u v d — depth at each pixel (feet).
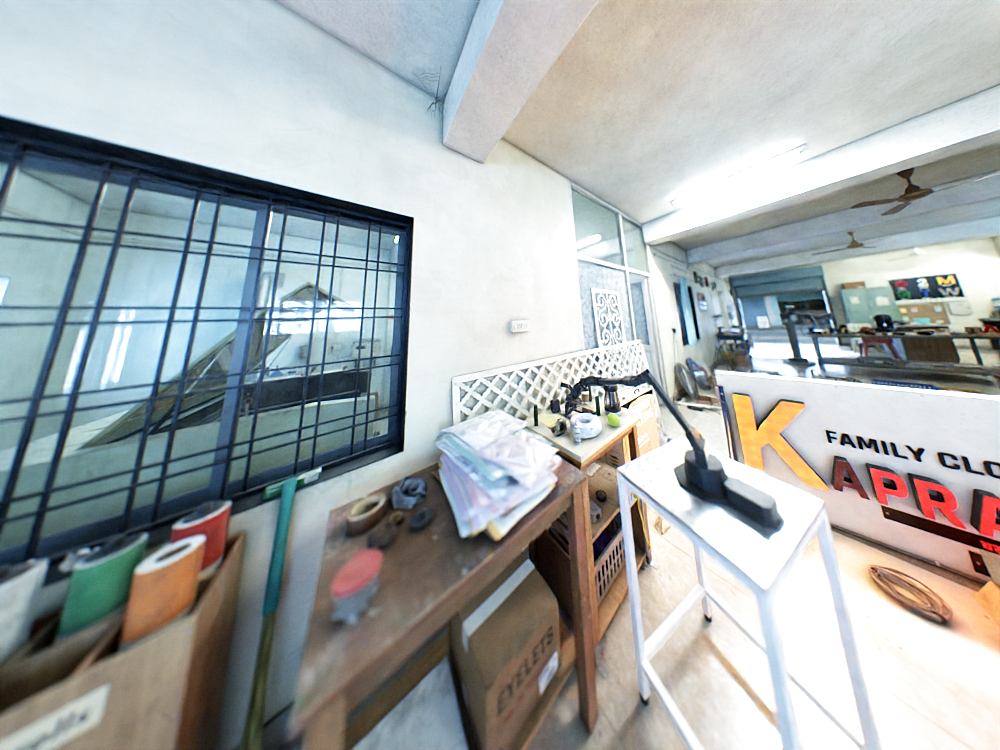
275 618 2.473
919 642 2.830
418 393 3.740
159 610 1.653
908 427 3.899
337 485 2.949
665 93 5.013
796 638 2.925
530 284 5.844
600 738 2.305
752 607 3.255
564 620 3.230
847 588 3.411
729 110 5.528
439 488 2.715
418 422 3.675
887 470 3.945
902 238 16.125
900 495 3.805
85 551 1.964
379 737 2.079
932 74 4.929
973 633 2.880
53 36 2.160
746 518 2.125
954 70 4.870
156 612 1.644
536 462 2.407
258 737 2.030
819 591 3.394
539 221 6.477
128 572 1.837
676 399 10.884
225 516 2.184
